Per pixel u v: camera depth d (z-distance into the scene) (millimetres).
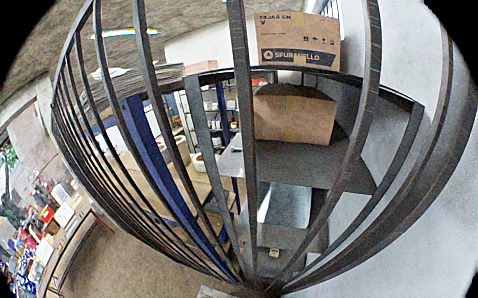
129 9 417
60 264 1143
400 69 112
